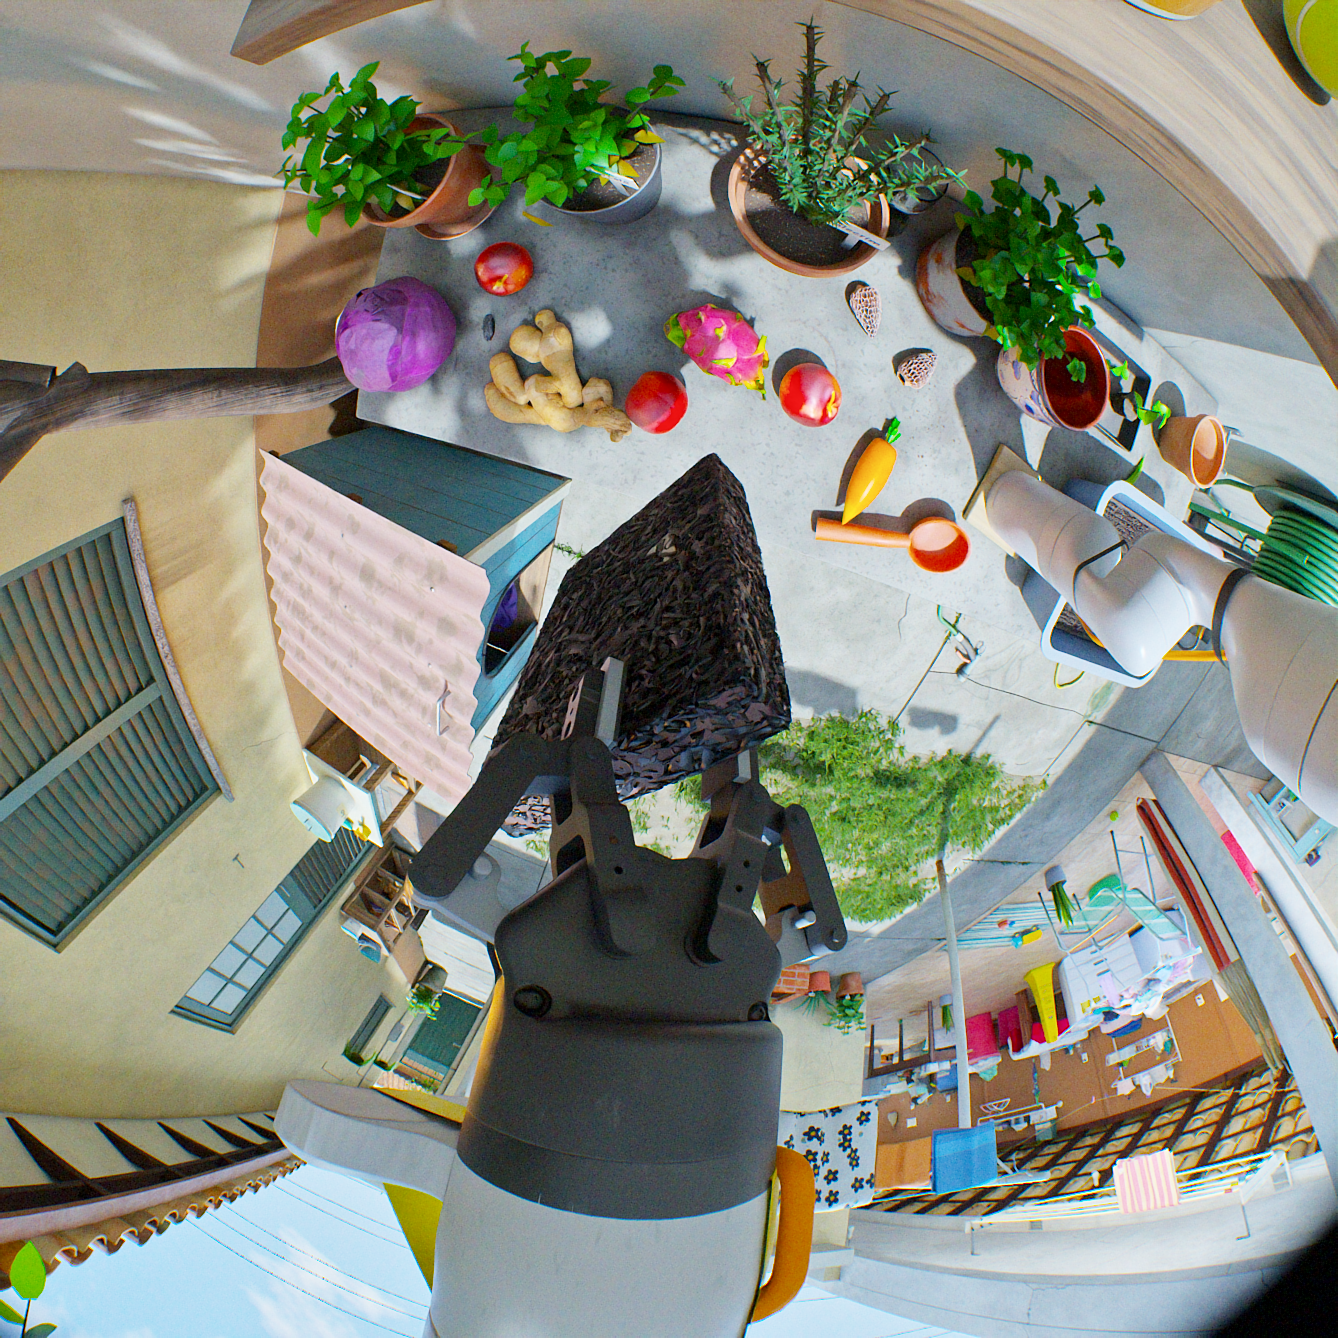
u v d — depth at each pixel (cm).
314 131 27.5
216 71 22.8
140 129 28.6
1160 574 17.0
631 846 10.9
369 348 48.1
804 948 10.2
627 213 43.8
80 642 71.4
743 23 20.5
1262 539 22.2
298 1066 166.6
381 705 120.5
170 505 95.4
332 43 24.7
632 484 61.4
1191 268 13.4
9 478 43.1
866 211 32.7
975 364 42.4
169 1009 73.3
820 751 162.6
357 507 97.8
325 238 112.2
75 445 59.8
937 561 50.9
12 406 21.5
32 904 36.9
